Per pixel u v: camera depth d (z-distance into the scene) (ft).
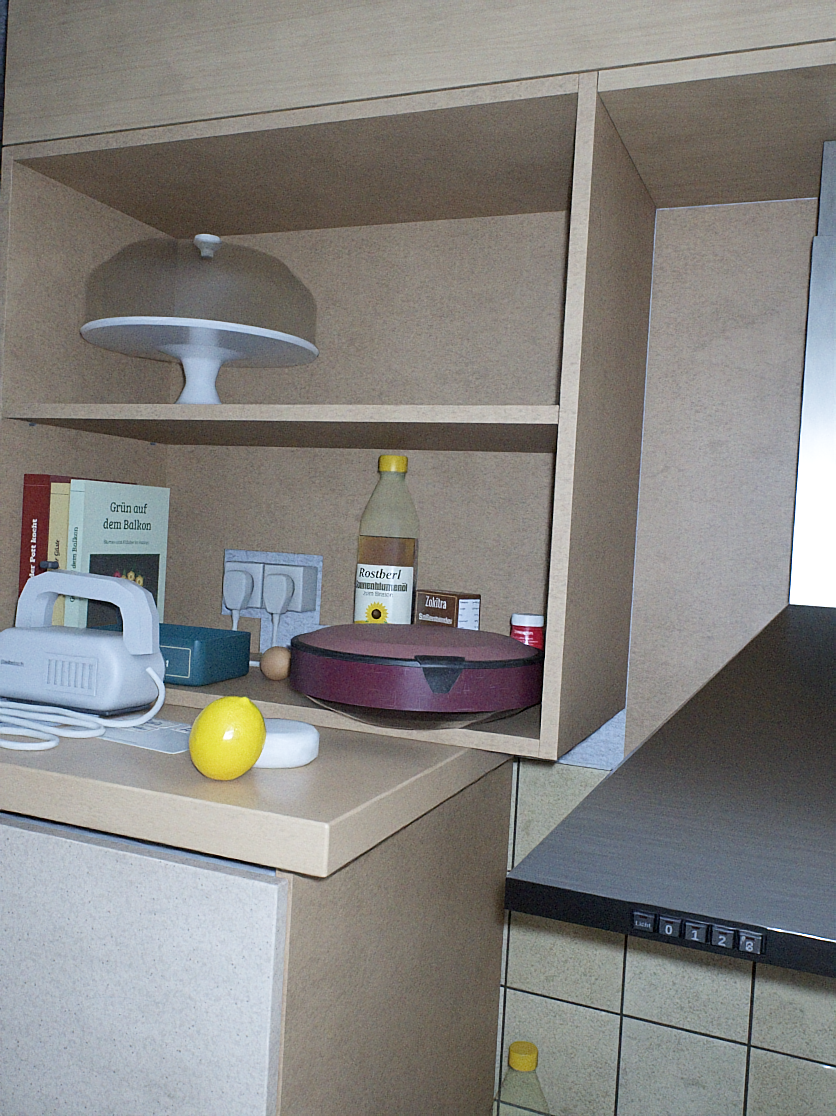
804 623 3.281
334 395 4.680
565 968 4.305
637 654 4.183
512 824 4.400
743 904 2.461
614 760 4.247
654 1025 4.161
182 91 3.683
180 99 3.687
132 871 2.684
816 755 2.811
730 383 4.037
